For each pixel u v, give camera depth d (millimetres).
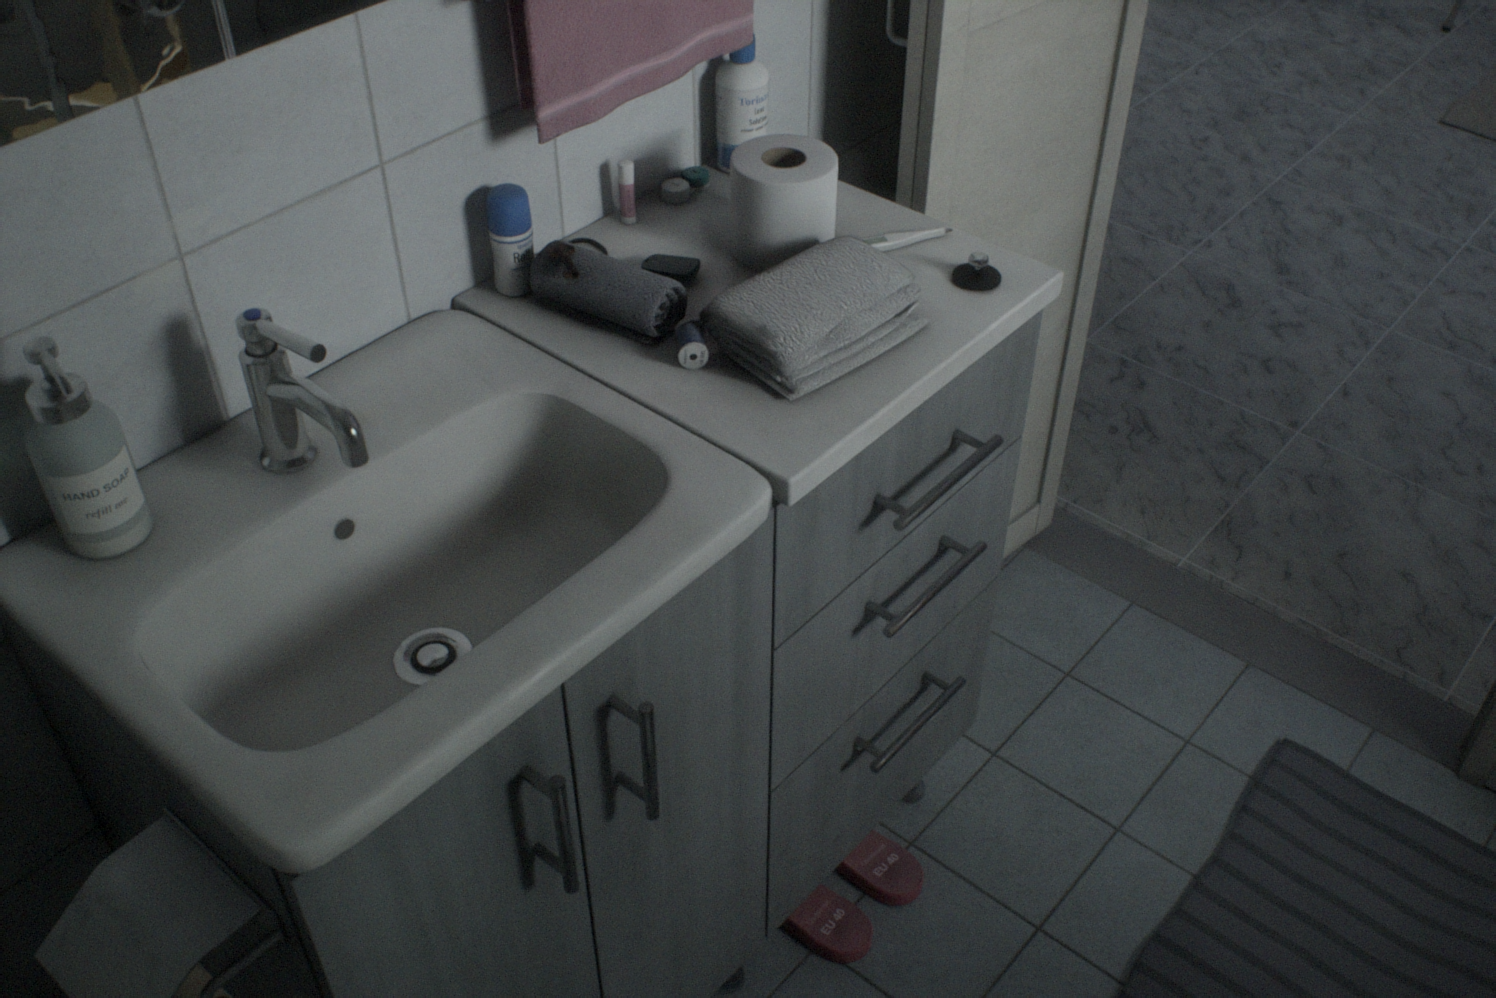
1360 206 3202
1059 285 1403
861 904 1817
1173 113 3552
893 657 1528
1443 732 2032
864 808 1666
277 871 907
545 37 1218
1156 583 2266
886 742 1626
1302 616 2211
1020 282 1381
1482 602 2235
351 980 999
